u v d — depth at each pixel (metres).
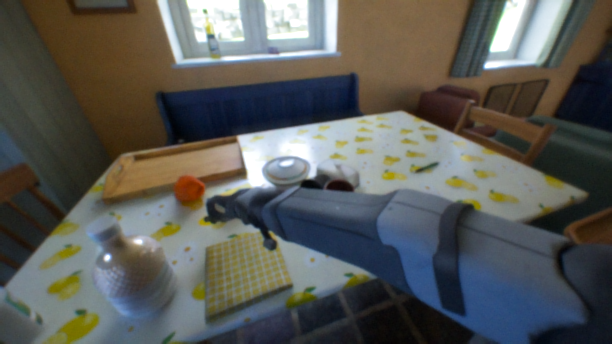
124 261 0.337
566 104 2.509
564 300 0.114
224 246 0.508
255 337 0.985
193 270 0.468
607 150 0.872
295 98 1.528
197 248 0.517
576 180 0.893
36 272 0.474
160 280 0.381
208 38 1.288
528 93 2.130
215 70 1.315
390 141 0.970
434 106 1.532
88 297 0.424
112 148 1.346
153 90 1.266
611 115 2.198
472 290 0.141
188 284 0.442
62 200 0.970
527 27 2.168
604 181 0.820
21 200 0.908
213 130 1.461
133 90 1.236
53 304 0.414
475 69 1.794
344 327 1.006
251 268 0.459
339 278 0.441
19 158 0.835
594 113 2.308
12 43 0.873
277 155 0.898
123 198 0.670
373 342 0.952
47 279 0.459
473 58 1.721
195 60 1.343
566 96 2.490
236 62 1.304
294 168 0.661
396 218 0.176
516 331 0.133
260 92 1.420
